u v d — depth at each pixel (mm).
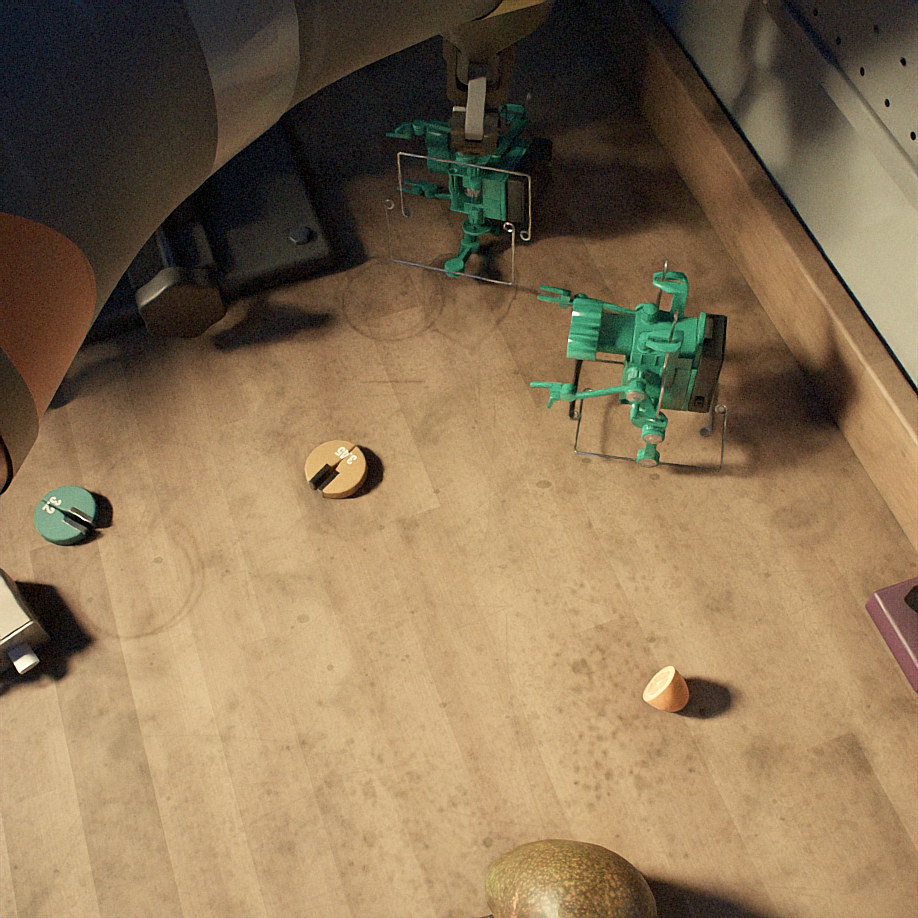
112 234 277
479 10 366
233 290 792
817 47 616
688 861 607
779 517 703
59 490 723
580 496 716
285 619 683
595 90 889
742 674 655
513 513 712
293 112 891
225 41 287
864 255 675
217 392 765
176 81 279
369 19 331
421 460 733
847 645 661
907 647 637
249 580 697
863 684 650
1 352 241
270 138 848
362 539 707
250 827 625
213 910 604
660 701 630
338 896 605
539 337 776
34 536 718
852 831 611
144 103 272
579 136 866
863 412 693
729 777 627
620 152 856
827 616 670
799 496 710
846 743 634
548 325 781
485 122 581
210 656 674
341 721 652
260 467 736
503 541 703
